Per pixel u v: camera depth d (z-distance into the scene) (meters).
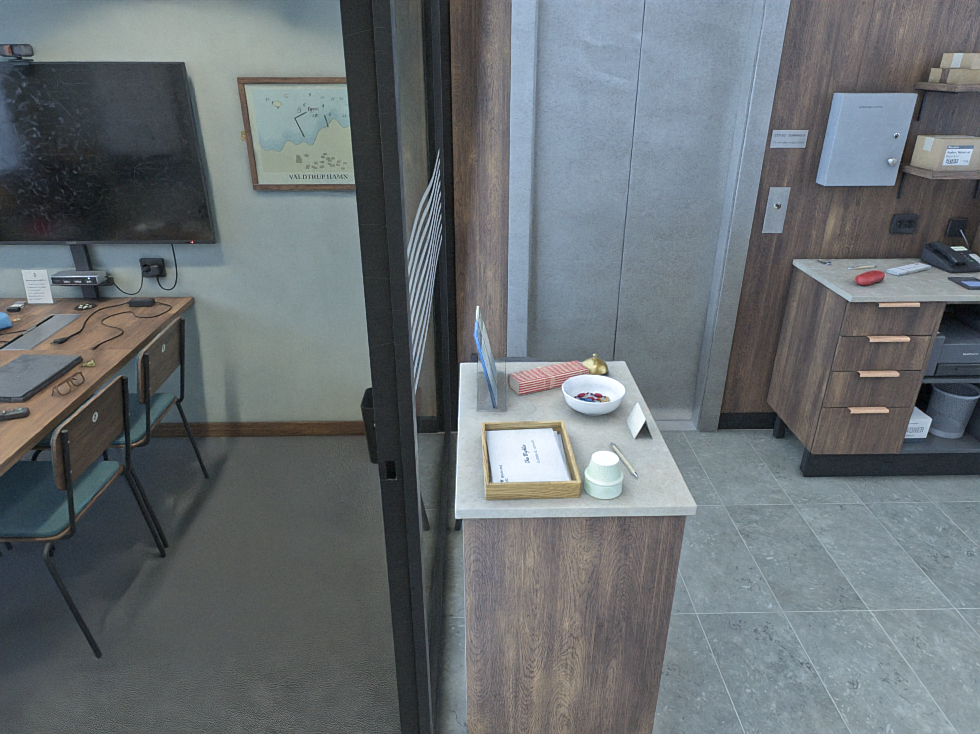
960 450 2.914
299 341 3.156
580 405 1.671
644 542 1.425
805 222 2.968
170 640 2.191
